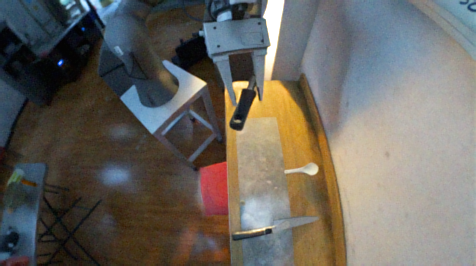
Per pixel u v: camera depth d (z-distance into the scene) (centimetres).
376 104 32.1
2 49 100.2
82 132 163.5
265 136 67.2
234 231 52.4
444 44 12.3
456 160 12.9
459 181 12.1
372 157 34.8
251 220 53.8
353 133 43.0
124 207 126.0
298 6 49.3
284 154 63.7
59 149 154.3
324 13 45.9
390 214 26.7
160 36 240.1
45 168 66.1
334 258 45.2
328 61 51.7
